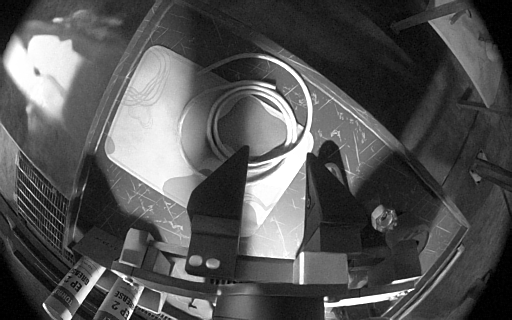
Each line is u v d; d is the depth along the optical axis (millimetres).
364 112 347
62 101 1074
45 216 1280
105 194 412
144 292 406
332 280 89
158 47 347
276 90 368
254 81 358
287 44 1029
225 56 355
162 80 361
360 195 411
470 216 1279
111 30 990
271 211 417
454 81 1040
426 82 1053
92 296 1415
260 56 349
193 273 102
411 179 405
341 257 97
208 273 98
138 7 966
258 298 85
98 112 346
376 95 1080
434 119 1103
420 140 1134
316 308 87
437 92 1063
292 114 369
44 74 1025
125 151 389
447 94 1063
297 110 375
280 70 360
